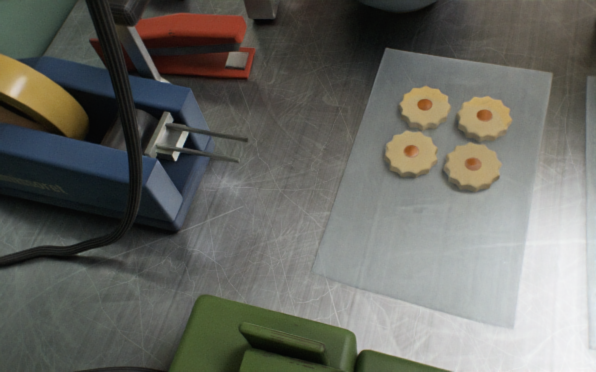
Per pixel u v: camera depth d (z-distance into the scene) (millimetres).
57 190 375
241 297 363
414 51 451
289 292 361
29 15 480
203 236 389
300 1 495
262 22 488
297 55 464
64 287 382
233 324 278
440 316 342
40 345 363
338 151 411
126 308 369
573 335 329
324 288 360
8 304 381
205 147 402
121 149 346
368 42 462
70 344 361
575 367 321
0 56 337
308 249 375
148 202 347
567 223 363
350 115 427
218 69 461
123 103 223
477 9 465
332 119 427
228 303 285
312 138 420
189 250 385
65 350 360
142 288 375
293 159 413
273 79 454
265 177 407
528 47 439
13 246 403
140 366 349
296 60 461
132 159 261
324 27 476
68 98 358
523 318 337
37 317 373
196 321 281
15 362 360
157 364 348
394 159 392
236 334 275
